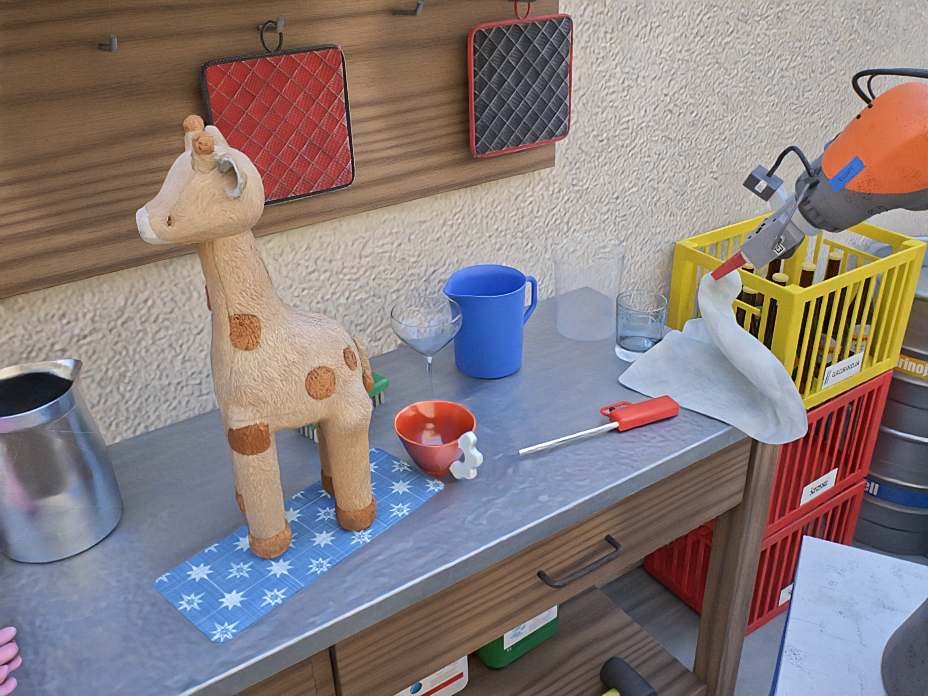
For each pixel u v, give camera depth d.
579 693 1.595
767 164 1.849
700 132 1.690
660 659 1.659
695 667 1.620
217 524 1.076
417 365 1.412
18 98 0.987
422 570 0.995
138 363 1.219
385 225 1.362
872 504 2.187
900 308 1.768
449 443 1.098
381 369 1.404
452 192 1.410
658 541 1.279
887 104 1.039
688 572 2.157
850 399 1.803
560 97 1.381
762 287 1.588
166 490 1.138
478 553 1.023
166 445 1.229
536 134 1.384
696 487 1.279
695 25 1.570
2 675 0.861
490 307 1.298
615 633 1.718
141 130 1.077
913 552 2.199
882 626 0.993
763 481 1.372
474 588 1.074
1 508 0.981
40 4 0.963
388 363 1.420
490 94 1.303
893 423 2.063
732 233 1.831
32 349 1.128
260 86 1.100
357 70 1.208
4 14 0.948
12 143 1.002
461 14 1.266
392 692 1.064
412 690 1.512
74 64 1.006
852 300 1.811
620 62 1.503
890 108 1.033
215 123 1.088
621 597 2.105
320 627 0.924
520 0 1.275
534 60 1.323
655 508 1.238
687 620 2.035
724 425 1.238
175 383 1.264
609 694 1.550
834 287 1.589
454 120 1.331
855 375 1.770
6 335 1.103
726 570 1.464
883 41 1.910
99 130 1.049
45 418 0.961
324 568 1.000
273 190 1.166
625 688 1.544
